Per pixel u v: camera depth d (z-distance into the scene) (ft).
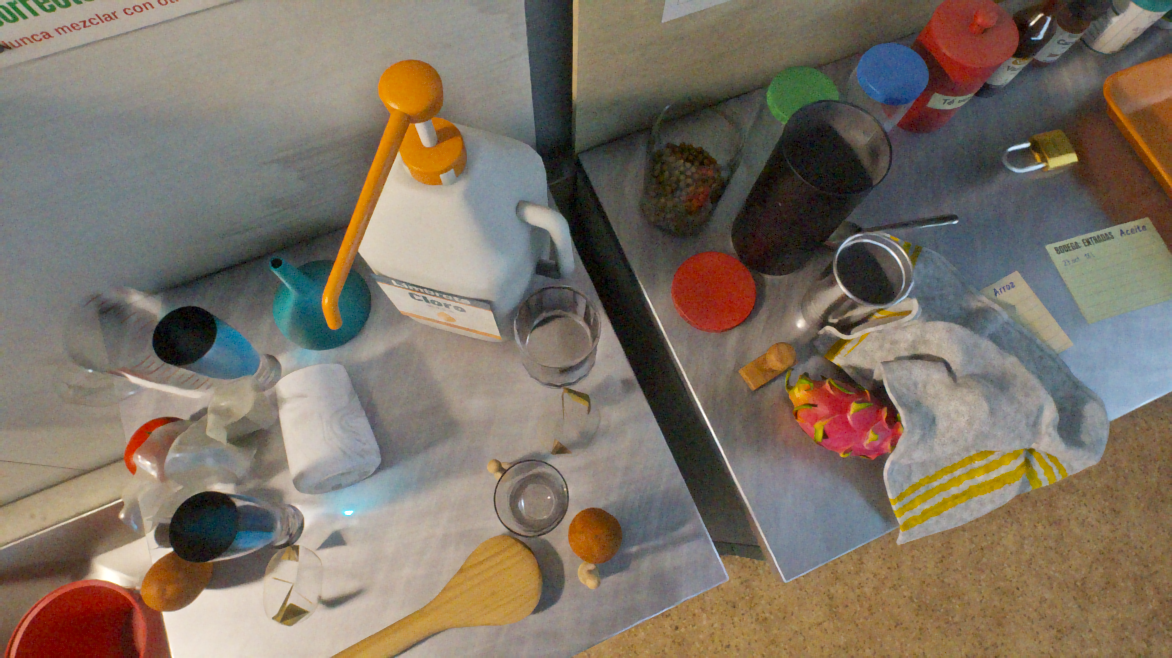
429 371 2.235
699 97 2.617
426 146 1.528
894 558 4.900
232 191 1.980
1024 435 2.138
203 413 2.162
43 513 3.458
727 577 2.058
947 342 2.182
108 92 1.500
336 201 2.245
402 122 1.322
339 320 1.266
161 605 1.790
